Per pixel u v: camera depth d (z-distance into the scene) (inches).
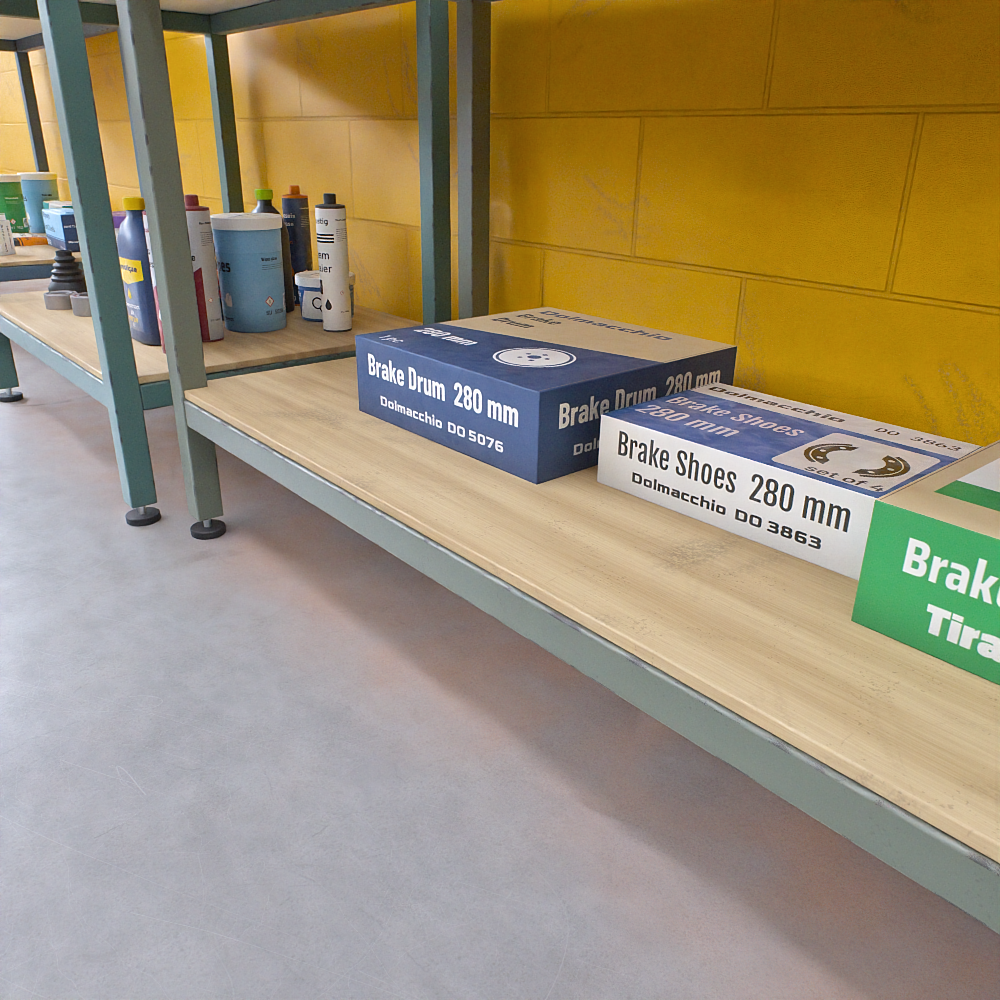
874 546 24.06
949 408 38.71
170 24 75.07
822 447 30.71
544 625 26.88
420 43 55.61
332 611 43.12
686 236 47.27
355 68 67.06
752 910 26.67
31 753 32.90
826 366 42.79
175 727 34.48
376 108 66.23
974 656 22.62
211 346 56.94
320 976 24.34
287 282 67.21
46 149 135.60
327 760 32.79
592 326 45.34
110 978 24.18
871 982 24.43
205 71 86.84
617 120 48.93
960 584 22.44
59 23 41.71
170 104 42.10
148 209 43.88
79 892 26.91
